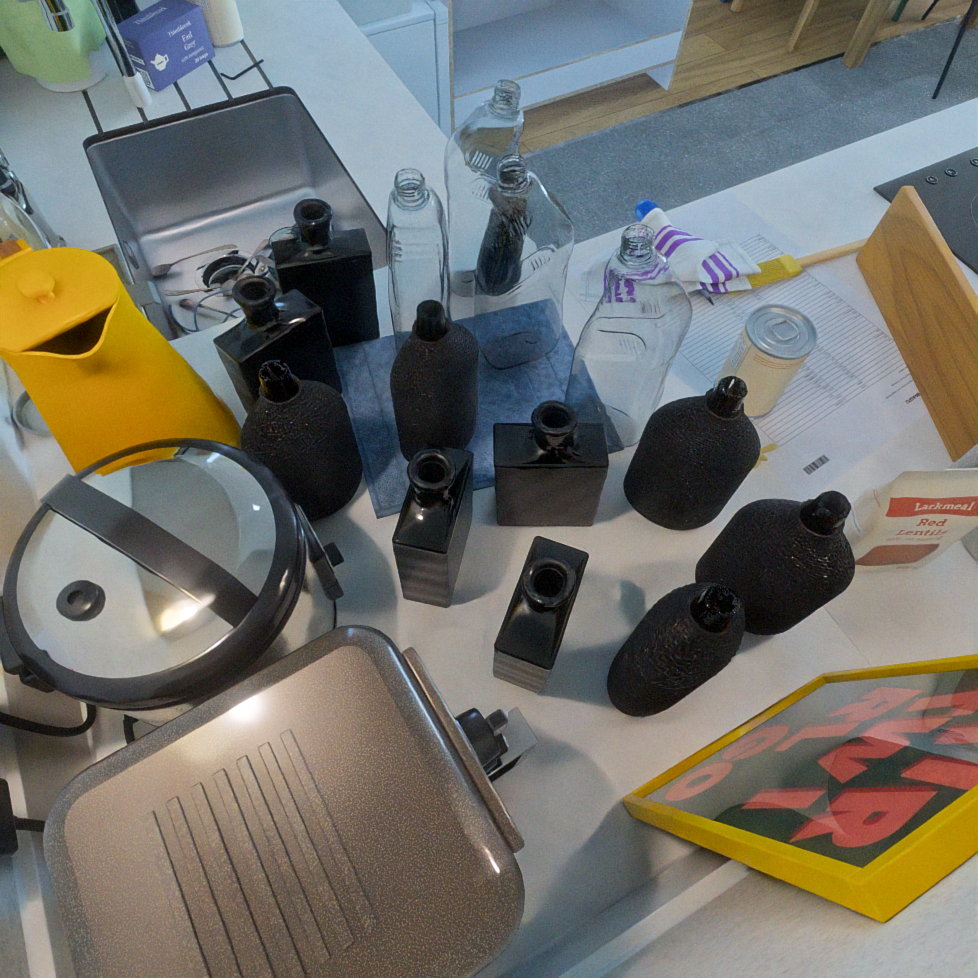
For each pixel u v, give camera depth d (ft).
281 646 1.586
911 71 9.049
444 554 1.775
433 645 2.056
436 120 7.178
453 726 1.167
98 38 3.458
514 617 1.670
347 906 1.000
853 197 3.155
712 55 9.147
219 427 2.154
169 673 1.363
